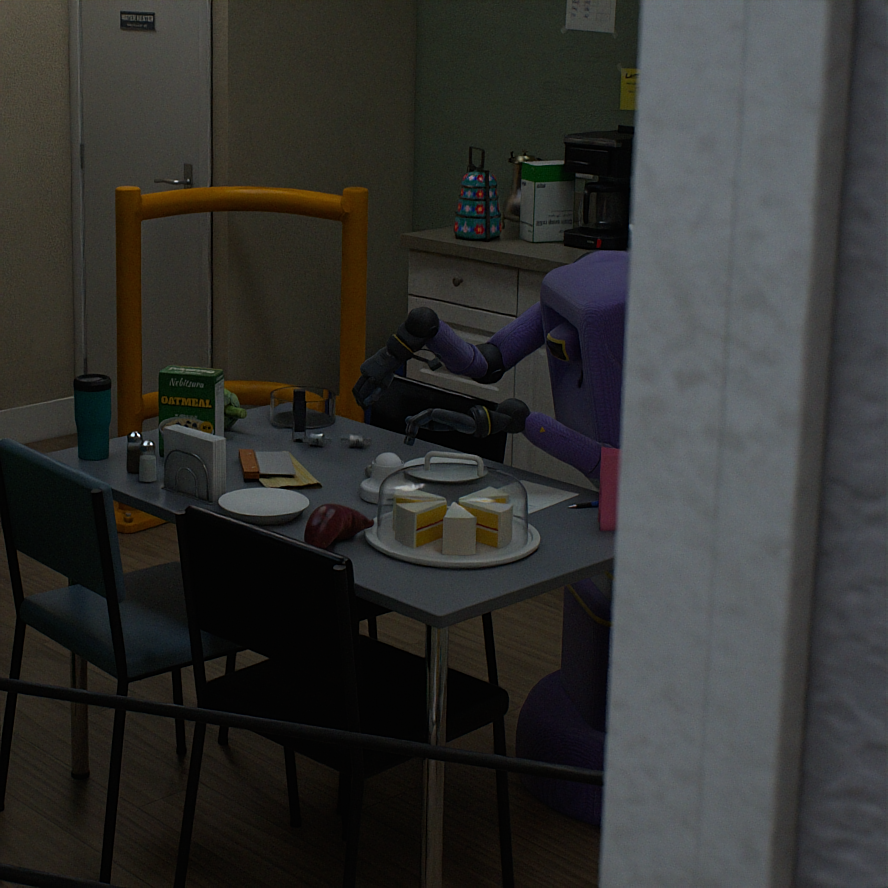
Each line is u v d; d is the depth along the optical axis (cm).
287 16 606.8
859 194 40.3
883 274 40.1
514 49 612.9
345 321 567.7
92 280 668.9
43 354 673.2
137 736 427.6
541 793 394.7
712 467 42.9
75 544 356.0
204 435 362.0
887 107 39.5
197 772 342.6
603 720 386.9
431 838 318.2
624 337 364.8
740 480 42.3
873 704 41.7
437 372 576.4
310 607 310.1
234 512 346.4
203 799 396.5
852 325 40.9
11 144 649.4
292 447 399.9
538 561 327.3
